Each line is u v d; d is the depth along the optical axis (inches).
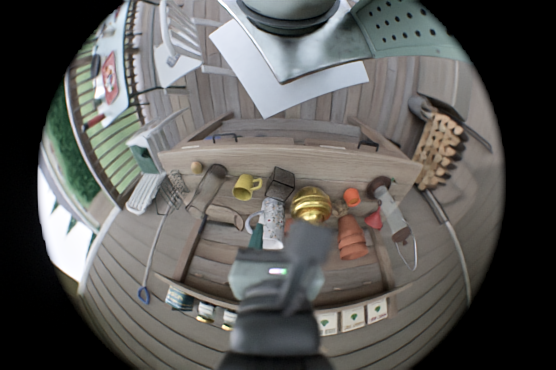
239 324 2.08
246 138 20.28
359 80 11.95
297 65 6.36
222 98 41.42
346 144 18.59
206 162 18.55
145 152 32.05
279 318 2.31
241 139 20.07
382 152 17.25
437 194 29.44
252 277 4.07
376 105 35.29
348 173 17.41
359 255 19.65
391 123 38.00
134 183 41.42
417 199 34.51
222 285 20.04
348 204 18.71
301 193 17.65
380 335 7.38
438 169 23.56
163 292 16.56
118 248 20.59
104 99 12.17
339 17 3.04
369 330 9.59
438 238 18.62
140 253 22.44
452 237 14.92
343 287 18.48
